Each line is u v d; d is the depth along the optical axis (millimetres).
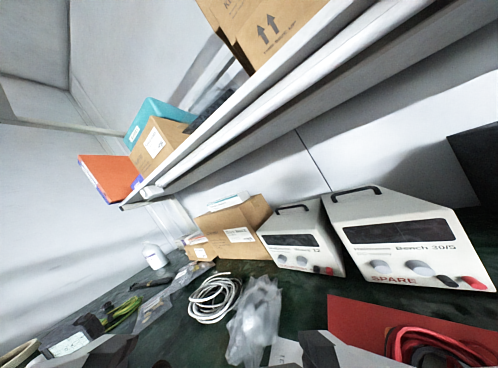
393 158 355
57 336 214
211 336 223
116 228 1036
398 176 363
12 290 652
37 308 678
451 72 269
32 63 961
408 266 178
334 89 260
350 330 154
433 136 309
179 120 373
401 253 181
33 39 859
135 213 1173
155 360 217
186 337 236
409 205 180
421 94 296
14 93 951
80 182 1000
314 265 261
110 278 901
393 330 106
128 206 682
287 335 187
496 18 217
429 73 282
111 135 793
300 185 502
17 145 859
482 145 220
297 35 138
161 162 367
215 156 365
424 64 281
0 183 755
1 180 762
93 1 669
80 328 224
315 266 257
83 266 841
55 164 946
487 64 248
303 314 206
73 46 908
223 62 407
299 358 160
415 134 321
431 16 144
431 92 289
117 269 944
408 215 164
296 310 216
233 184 663
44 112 1024
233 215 375
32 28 818
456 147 261
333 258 233
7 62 915
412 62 264
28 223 765
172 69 589
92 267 865
